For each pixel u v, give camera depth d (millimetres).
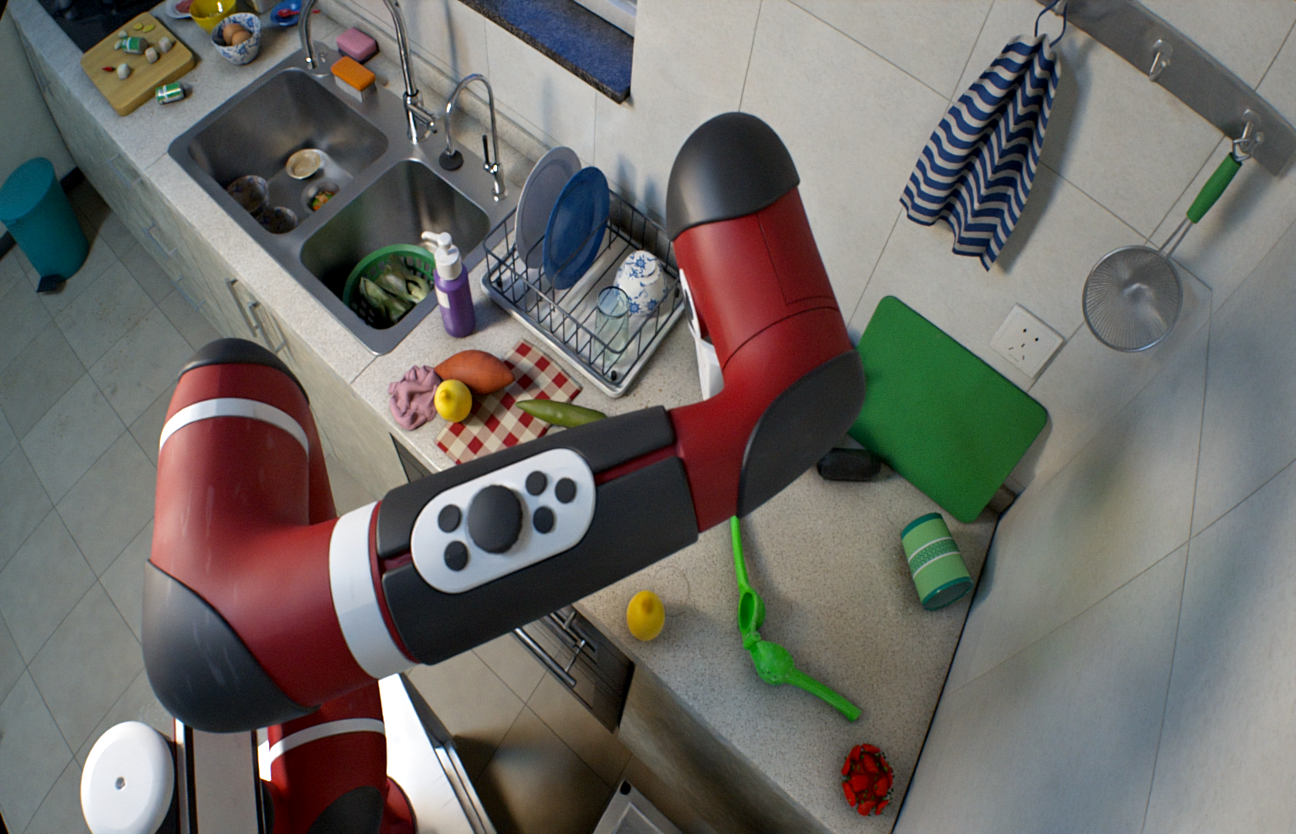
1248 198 658
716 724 949
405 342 1177
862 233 1035
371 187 1344
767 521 1107
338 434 1588
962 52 785
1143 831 442
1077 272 849
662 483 359
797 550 1090
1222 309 694
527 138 1391
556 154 1156
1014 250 891
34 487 1756
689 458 363
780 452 369
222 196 1277
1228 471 552
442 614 355
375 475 1582
